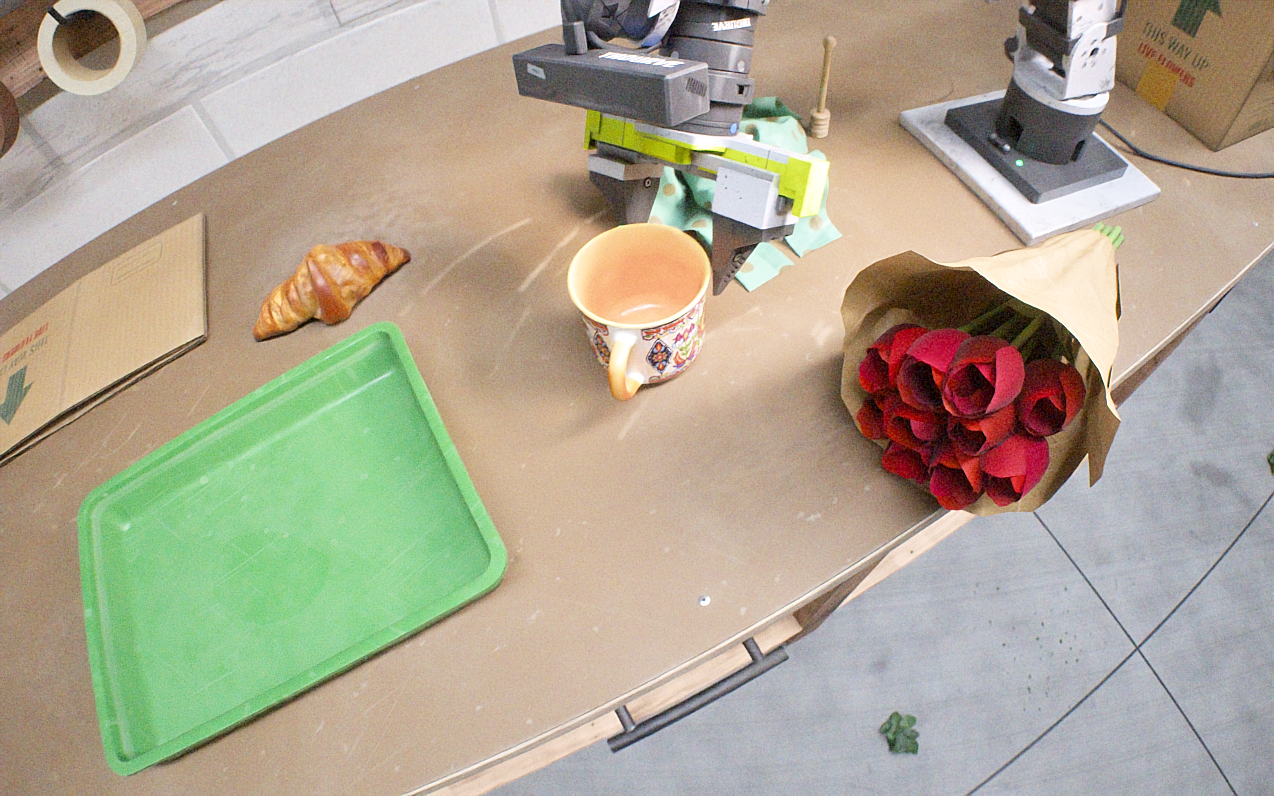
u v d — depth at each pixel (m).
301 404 0.449
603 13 0.296
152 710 0.334
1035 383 0.278
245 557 0.397
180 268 0.572
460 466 0.377
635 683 0.339
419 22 0.701
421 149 0.650
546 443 0.432
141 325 0.528
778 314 0.474
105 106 0.566
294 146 0.697
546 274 0.520
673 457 0.417
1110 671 1.020
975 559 1.195
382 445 0.439
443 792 0.864
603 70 0.285
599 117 0.419
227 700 0.340
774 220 0.349
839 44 0.698
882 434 0.363
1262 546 1.085
